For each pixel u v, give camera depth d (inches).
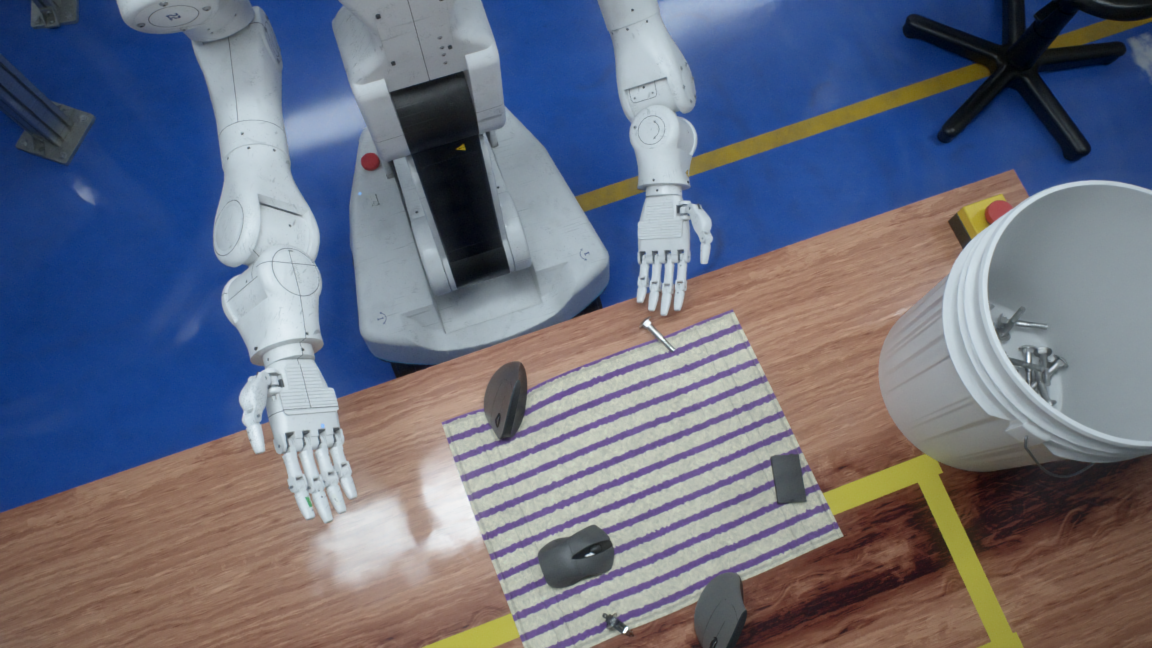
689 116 89.58
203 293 83.78
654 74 46.95
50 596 45.00
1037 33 83.30
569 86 90.75
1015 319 47.35
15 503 77.63
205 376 81.21
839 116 89.44
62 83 91.17
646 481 46.62
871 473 46.79
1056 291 45.50
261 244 36.54
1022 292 47.28
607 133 89.00
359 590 45.03
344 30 41.53
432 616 44.62
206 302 83.49
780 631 44.32
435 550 45.64
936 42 90.98
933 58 91.63
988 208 48.26
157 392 80.75
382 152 47.84
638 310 49.73
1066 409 46.88
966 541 45.64
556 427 47.52
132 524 46.12
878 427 47.56
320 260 84.79
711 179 87.33
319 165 88.01
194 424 79.79
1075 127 86.24
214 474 46.93
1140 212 37.74
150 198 86.96
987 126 89.08
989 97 87.29
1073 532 45.77
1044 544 45.59
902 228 51.24
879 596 44.82
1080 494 46.38
